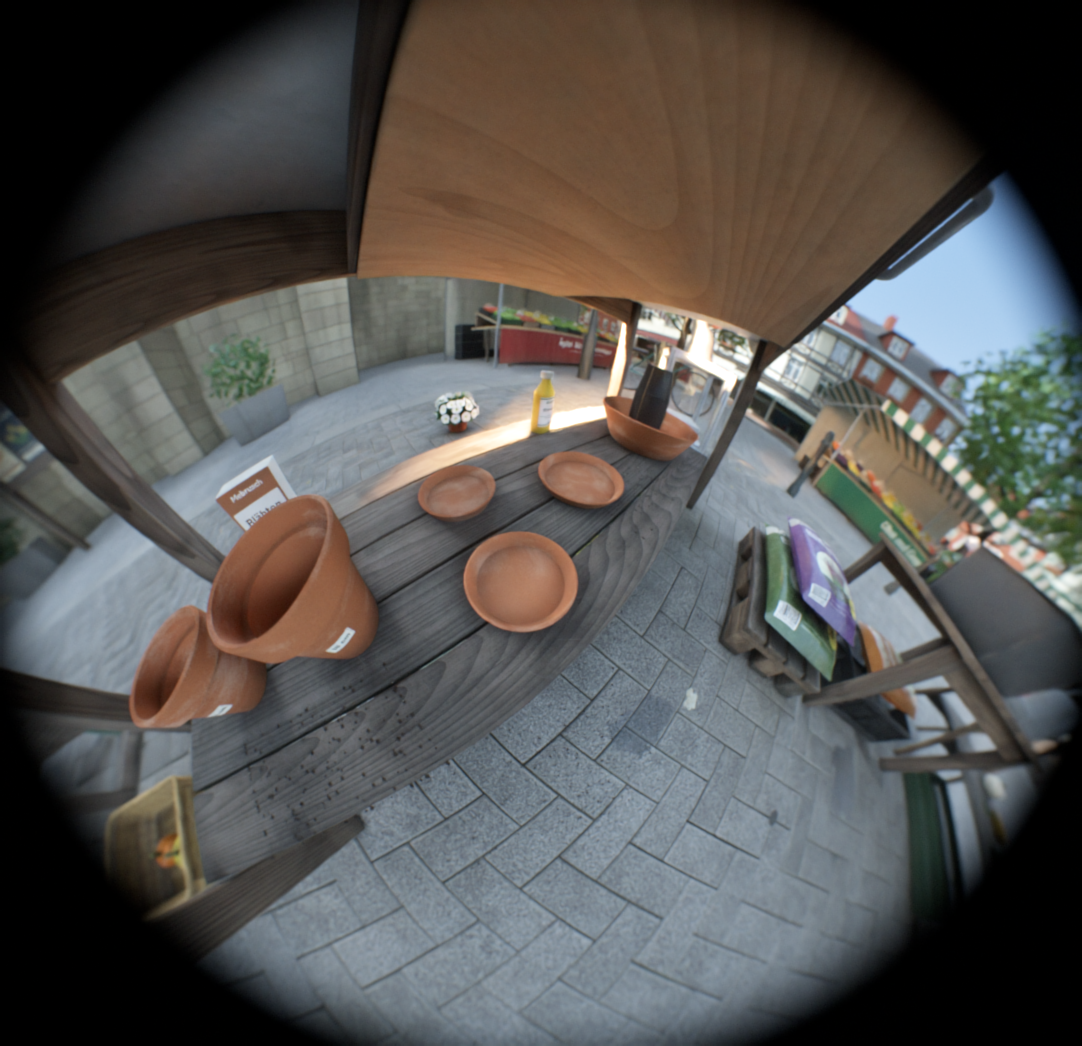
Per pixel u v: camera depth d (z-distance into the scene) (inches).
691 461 27.81
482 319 114.49
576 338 146.18
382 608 9.17
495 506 16.04
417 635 8.71
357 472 32.67
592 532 15.33
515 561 12.62
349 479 30.94
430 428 47.29
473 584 10.92
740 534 33.08
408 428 47.13
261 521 4.42
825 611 8.65
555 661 8.96
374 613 8.23
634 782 8.13
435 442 42.26
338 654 5.43
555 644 9.61
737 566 26.17
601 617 10.88
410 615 9.37
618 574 13.02
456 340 152.98
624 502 18.22
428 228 3.30
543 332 123.81
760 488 52.96
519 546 13.43
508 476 18.83
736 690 13.20
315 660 5.66
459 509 15.00
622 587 12.35
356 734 4.08
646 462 24.42
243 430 36.32
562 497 16.34
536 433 25.76
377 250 3.66
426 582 10.97
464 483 17.10
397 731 4.96
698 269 4.28
